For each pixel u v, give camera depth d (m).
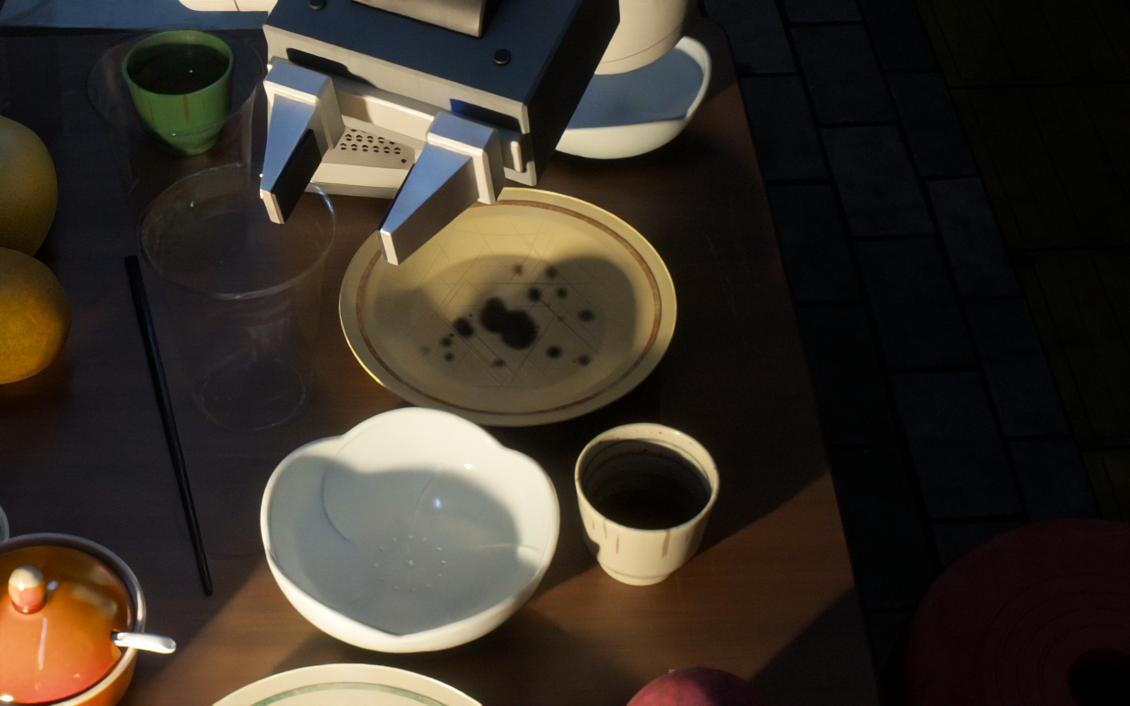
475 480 0.909
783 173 2.194
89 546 0.862
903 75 2.316
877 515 1.796
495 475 0.903
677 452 0.875
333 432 0.965
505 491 0.898
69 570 0.839
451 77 0.636
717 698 0.740
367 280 1.025
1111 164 2.153
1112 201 2.106
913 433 1.871
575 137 1.070
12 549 0.867
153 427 0.978
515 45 0.638
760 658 0.833
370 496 0.914
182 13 1.459
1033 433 1.854
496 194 0.649
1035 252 2.056
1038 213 2.099
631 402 0.962
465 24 0.642
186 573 0.903
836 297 2.032
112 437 0.975
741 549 0.882
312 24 0.663
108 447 0.970
